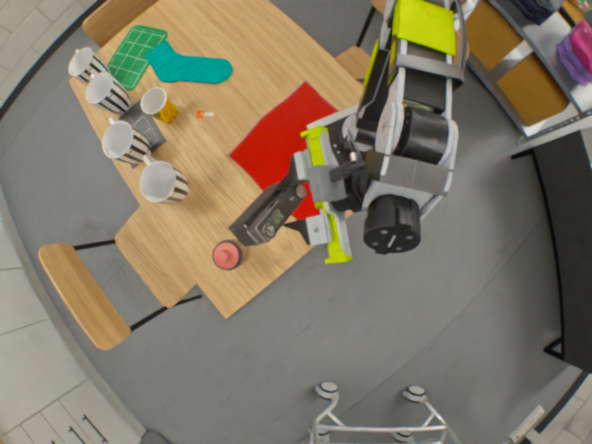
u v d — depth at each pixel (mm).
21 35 1143
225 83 718
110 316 713
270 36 723
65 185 1453
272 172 705
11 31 1051
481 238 1441
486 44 1227
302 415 1405
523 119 1344
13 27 1042
